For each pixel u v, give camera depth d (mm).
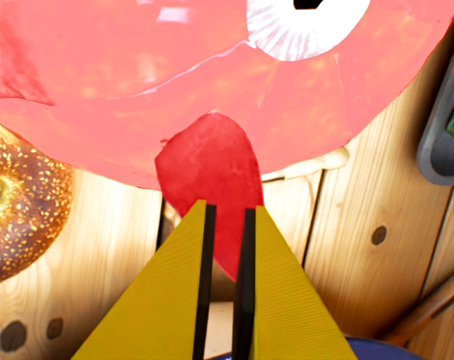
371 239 657
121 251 581
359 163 617
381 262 673
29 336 588
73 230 560
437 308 699
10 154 492
